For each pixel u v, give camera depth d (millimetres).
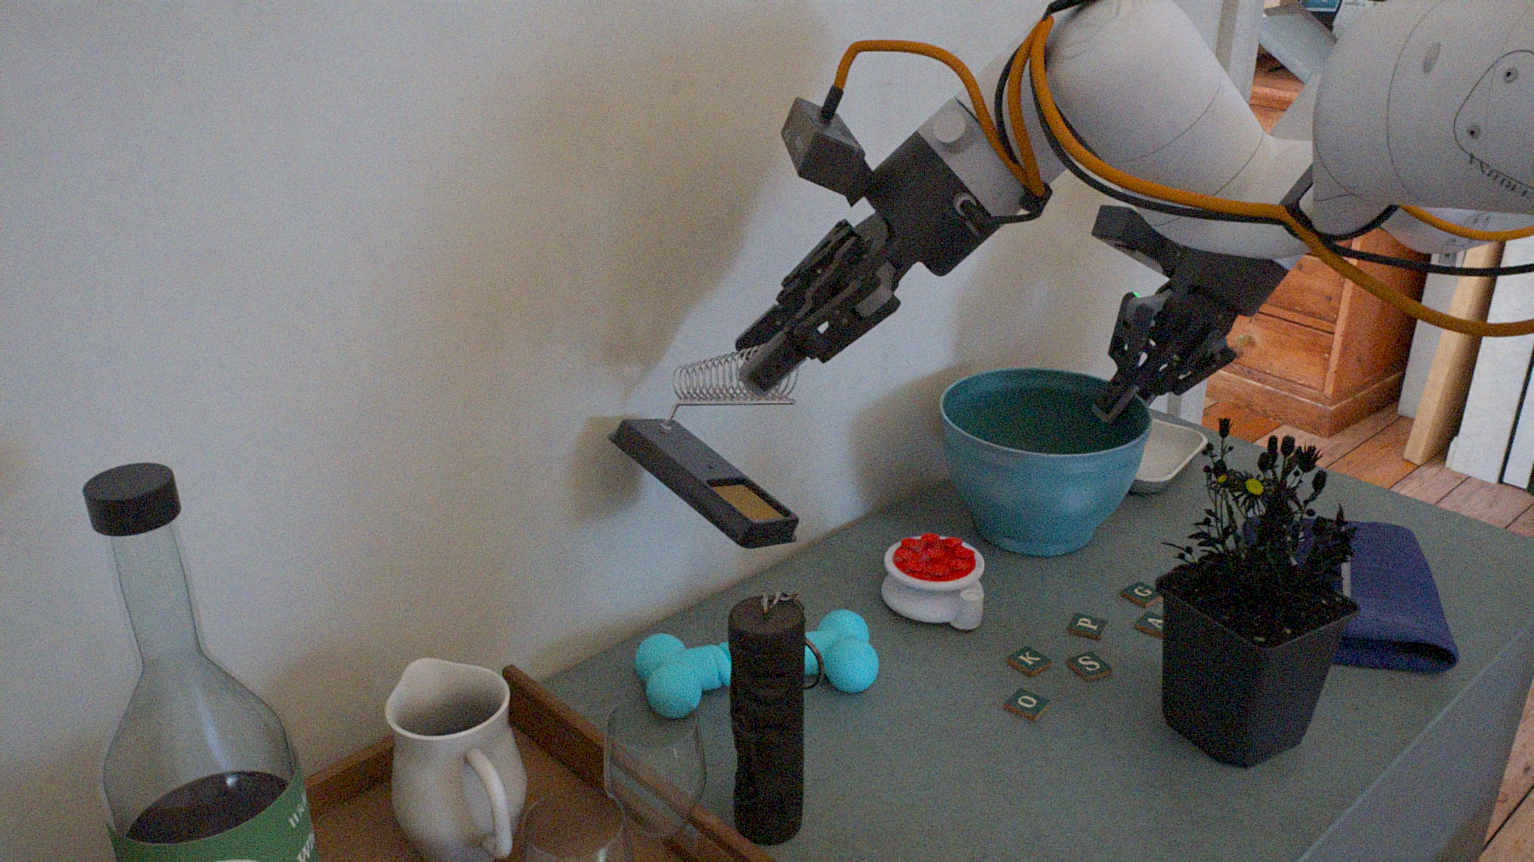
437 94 699
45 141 577
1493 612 938
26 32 559
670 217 838
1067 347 1219
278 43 633
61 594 645
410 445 757
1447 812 991
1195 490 1108
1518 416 2741
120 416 637
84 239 601
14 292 588
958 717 833
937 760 796
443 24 689
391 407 740
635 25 773
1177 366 1021
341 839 730
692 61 811
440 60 694
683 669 824
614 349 840
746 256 895
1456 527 1048
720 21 816
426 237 722
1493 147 474
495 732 680
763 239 901
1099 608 946
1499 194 488
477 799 681
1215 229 678
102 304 615
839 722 830
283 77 640
